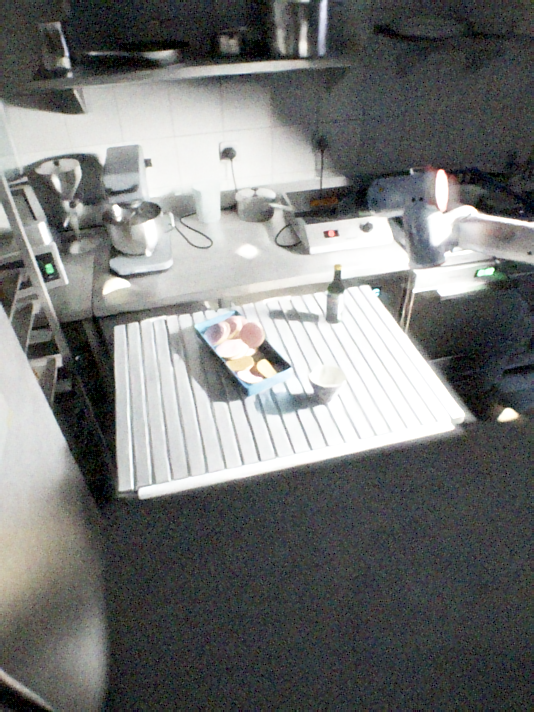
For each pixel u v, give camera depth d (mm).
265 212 1966
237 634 181
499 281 1910
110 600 191
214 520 217
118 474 1098
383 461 240
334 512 219
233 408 1246
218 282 1651
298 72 1829
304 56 1556
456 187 2159
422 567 199
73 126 1761
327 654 175
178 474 1095
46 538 823
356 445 1151
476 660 171
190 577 198
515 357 2390
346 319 1522
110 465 1890
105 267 1745
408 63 1806
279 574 198
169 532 213
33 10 1505
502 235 918
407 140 2117
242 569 200
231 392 1289
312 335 1465
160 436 1180
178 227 1973
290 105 1902
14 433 768
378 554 204
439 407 1233
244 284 1639
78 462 1576
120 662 174
